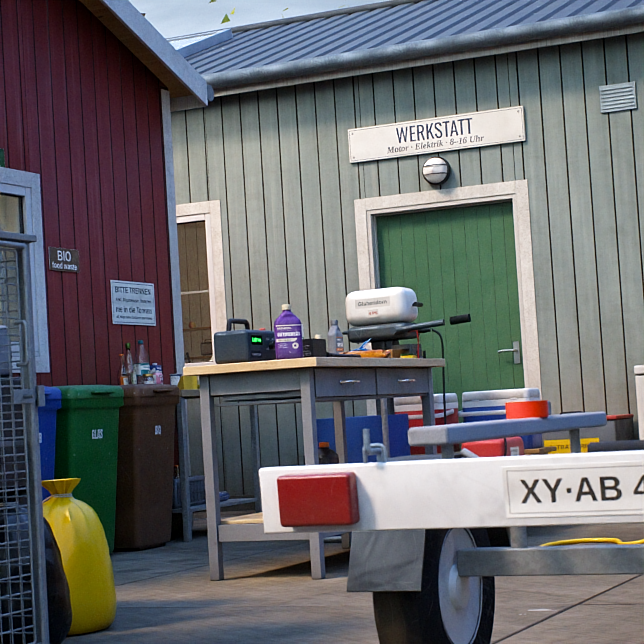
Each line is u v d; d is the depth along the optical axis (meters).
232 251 12.219
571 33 11.021
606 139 11.072
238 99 12.229
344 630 5.137
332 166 11.900
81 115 9.668
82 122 9.674
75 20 9.691
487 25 11.805
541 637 4.743
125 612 6.005
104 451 8.505
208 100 10.743
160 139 10.491
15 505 5.154
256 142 12.160
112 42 10.050
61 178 9.424
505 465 2.751
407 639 3.569
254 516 7.159
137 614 5.918
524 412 3.515
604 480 2.682
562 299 11.170
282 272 12.046
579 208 11.137
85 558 5.431
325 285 11.901
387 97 11.735
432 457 3.730
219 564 6.966
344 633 5.067
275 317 12.060
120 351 9.856
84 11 9.788
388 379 7.571
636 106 10.984
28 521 4.749
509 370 11.394
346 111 11.866
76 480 5.544
